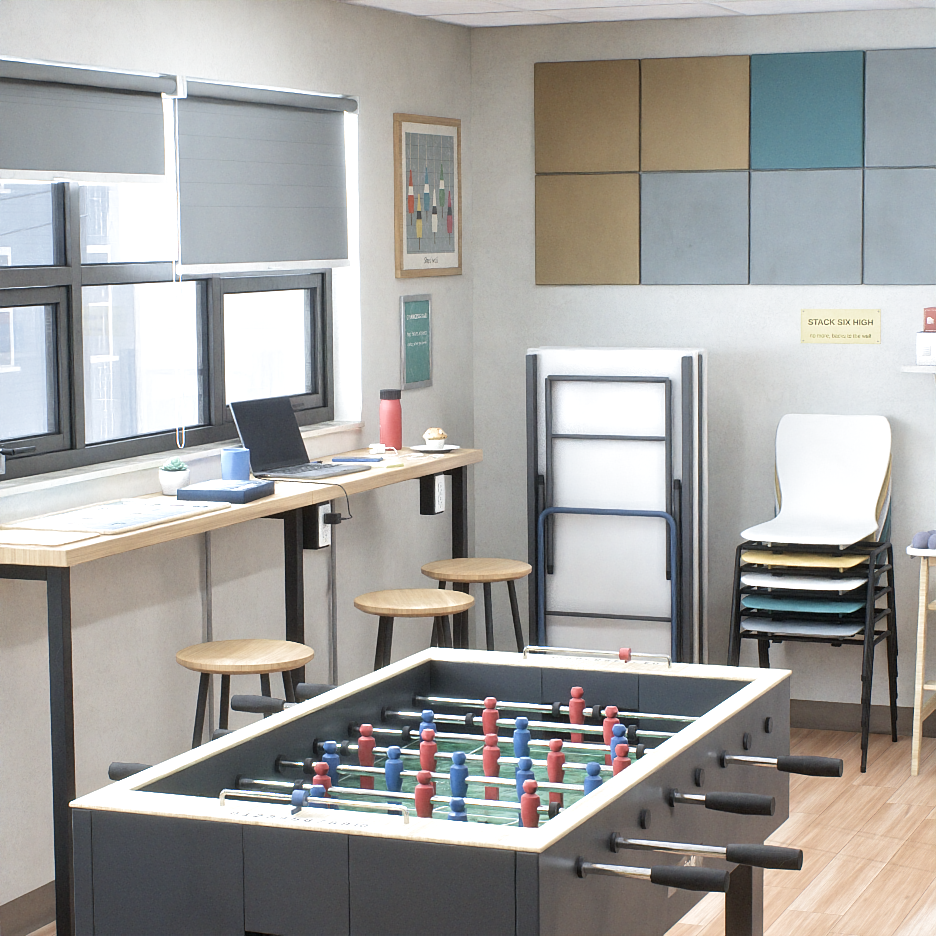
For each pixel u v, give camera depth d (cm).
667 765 381.2
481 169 858.4
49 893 606.5
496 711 443.2
